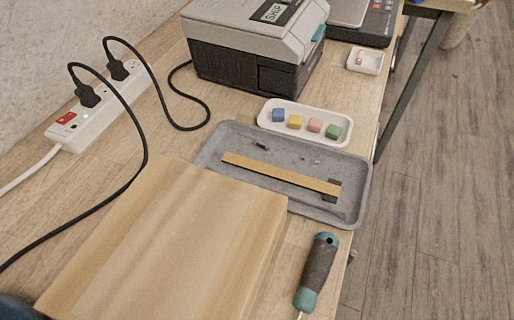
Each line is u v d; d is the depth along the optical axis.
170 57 0.647
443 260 1.251
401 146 1.643
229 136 0.500
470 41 2.313
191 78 0.601
